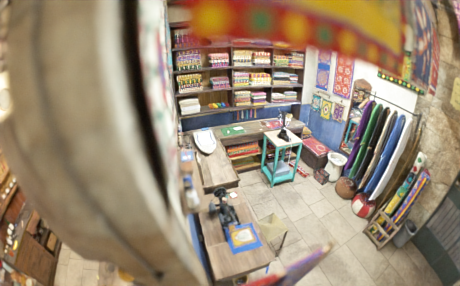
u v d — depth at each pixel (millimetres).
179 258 504
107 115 225
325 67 2739
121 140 258
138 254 430
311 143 3200
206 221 1441
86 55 165
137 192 318
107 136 242
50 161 205
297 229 2088
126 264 447
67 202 259
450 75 559
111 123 235
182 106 2376
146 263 471
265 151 3097
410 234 1174
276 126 2984
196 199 861
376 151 1615
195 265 759
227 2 167
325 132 3229
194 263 749
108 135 242
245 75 2471
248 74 2473
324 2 200
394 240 1449
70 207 268
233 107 2649
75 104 191
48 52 122
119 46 248
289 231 2074
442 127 870
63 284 873
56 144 190
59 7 90
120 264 440
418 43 339
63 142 208
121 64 268
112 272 803
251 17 184
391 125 1476
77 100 190
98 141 239
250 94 2645
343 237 1836
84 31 143
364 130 1903
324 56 2673
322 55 2709
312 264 642
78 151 228
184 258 547
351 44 249
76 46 148
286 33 211
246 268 1048
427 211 1089
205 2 163
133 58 355
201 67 2389
